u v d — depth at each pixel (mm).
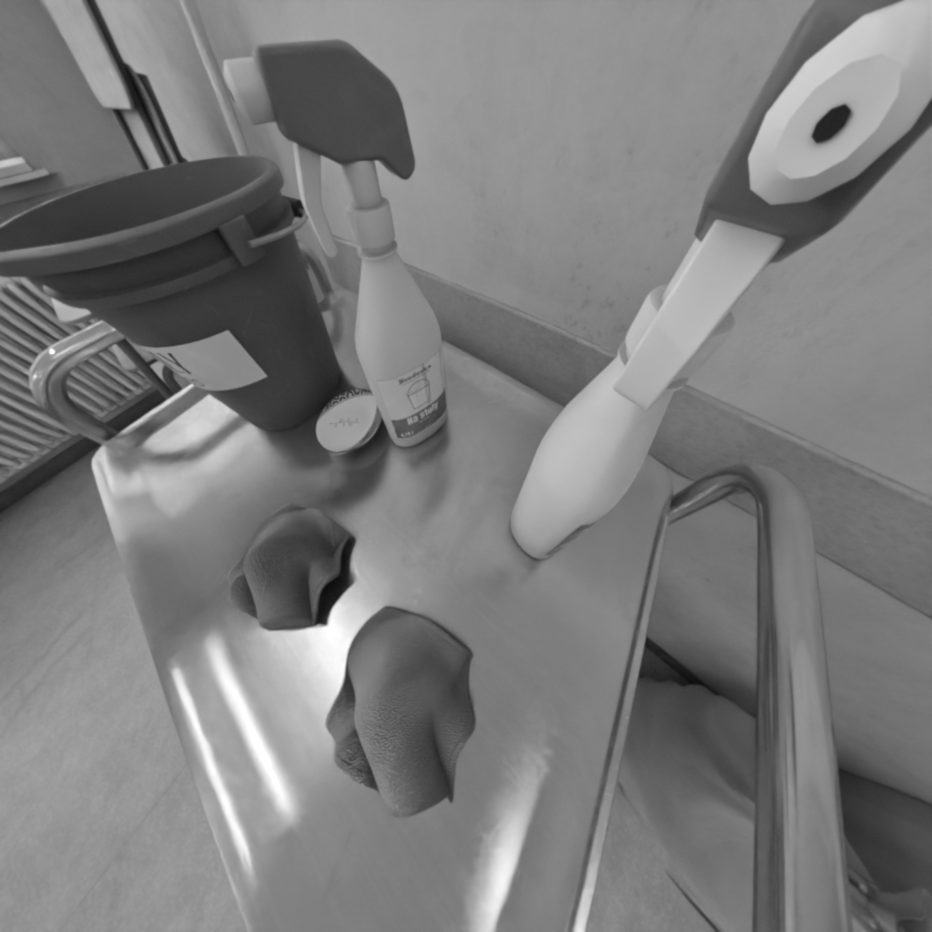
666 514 254
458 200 331
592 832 153
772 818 97
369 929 143
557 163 244
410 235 420
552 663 204
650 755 558
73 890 608
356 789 172
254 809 165
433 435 325
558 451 143
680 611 581
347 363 404
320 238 150
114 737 753
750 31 145
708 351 85
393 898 148
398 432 290
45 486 1232
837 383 209
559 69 204
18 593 975
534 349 396
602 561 242
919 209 144
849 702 411
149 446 334
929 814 422
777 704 113
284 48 100
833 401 217
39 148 910
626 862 608
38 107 879
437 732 175
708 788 447
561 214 268
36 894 606
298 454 318
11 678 834
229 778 171
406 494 285
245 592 219
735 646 524
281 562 219
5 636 900
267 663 210
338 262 606
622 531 256
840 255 172
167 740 748
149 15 492
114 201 234
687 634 622
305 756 181
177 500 291
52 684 824
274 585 213
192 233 165
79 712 785
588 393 131
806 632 121
